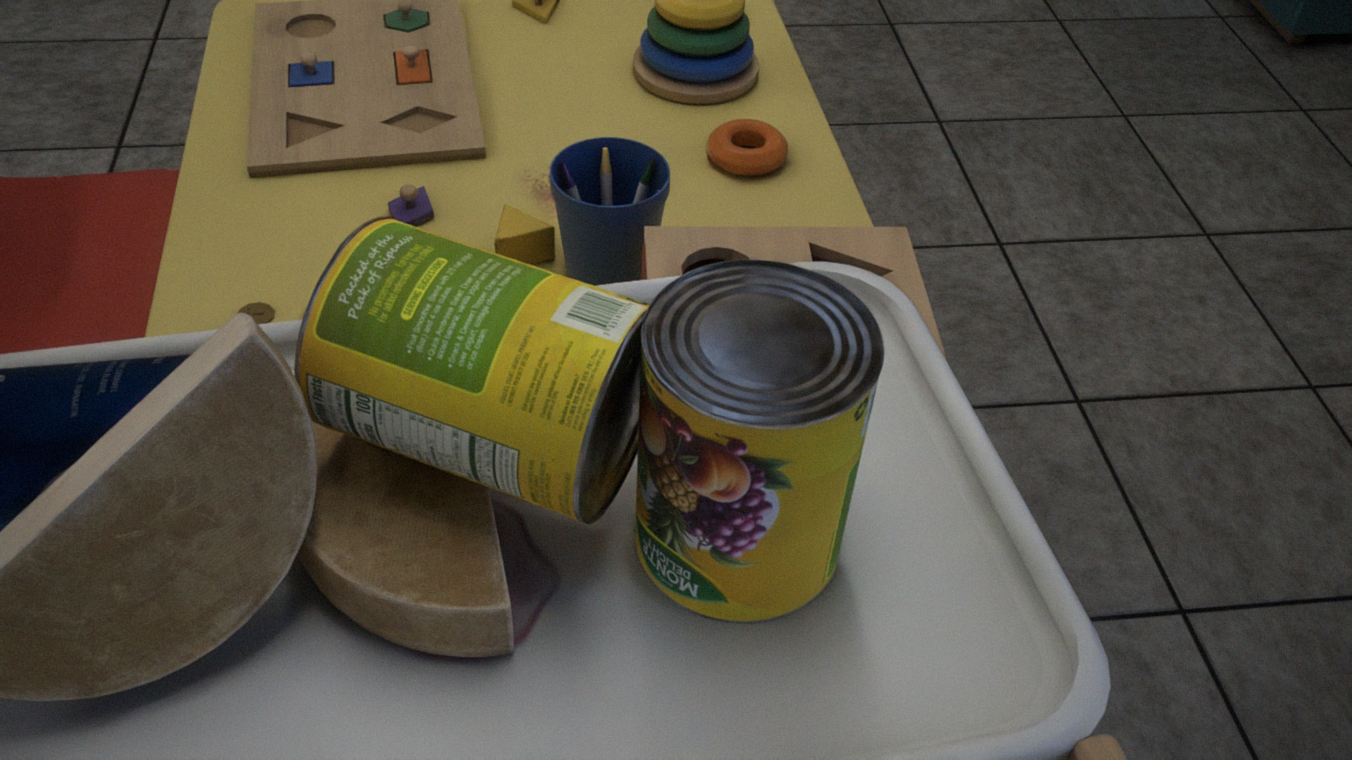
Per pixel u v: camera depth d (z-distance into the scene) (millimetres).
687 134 1059
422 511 417
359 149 1002
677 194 997
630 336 377
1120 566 1378
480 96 1087
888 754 383
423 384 381
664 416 373
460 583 397
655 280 535
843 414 362
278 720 391
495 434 379
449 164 1012
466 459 390
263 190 975
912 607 433
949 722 402
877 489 472
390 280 388
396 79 1091
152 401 380
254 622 416
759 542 393
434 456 396
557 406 371
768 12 1220
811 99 1109
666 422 374
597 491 406
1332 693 1273
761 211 986
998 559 449
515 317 380
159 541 373
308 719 392
